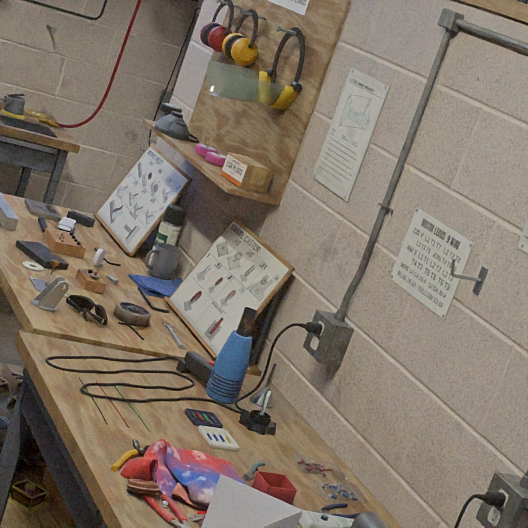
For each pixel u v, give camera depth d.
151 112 6.500
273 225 3.593
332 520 2.583
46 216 4.242
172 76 6.472
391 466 2.850
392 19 3.230
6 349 5.567
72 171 6.458
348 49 3.406
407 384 2.857
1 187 6.350
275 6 3.840
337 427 3.083
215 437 2.858
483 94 2.812
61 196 6.484
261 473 2.676
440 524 2.649
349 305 3.146
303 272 3.385
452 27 2.932
